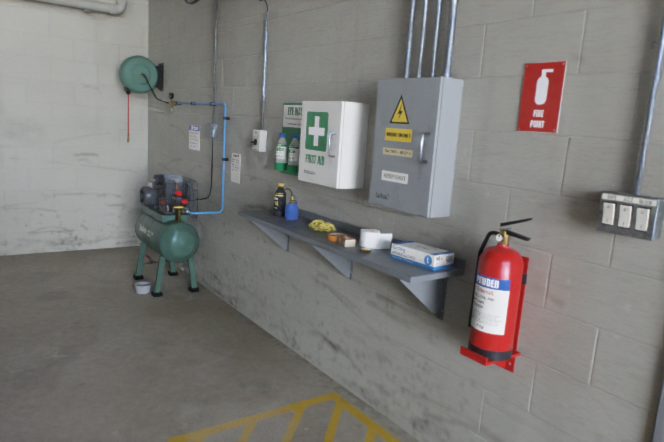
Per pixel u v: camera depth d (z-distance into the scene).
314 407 2.726
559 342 1.886
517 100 1.977
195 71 4.460
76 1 4.818
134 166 5.576
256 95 3.616
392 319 2.601
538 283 1.943
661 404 1.607
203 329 3.623
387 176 2.380
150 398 2.704
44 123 5.034
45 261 4.945
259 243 3.686
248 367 3.115
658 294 1.614
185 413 2.590
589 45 1.748
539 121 1.903
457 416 2.291
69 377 2.858
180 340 3.422
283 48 3.302
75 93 5.137
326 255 2.739
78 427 2.418
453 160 2.222
